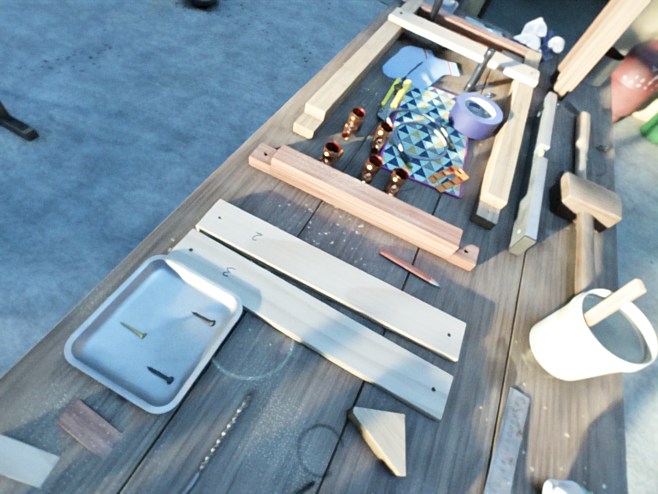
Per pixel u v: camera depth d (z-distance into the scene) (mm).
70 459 400
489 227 725
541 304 654
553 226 777
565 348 534
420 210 659
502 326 612
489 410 527
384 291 585
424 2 1179
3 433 401
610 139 1030
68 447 405
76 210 1393
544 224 775
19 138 1521
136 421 431
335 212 673
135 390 443
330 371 512
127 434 423
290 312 532
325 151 693
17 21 1922
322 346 514
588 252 697
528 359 587
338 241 639
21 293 1188
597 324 587
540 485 485
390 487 448
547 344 564
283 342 521
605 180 913
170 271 540
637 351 526
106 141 1608
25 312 1159
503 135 848
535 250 727
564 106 1082
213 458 427
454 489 461
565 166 911
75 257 1292
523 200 770
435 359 554
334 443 462
